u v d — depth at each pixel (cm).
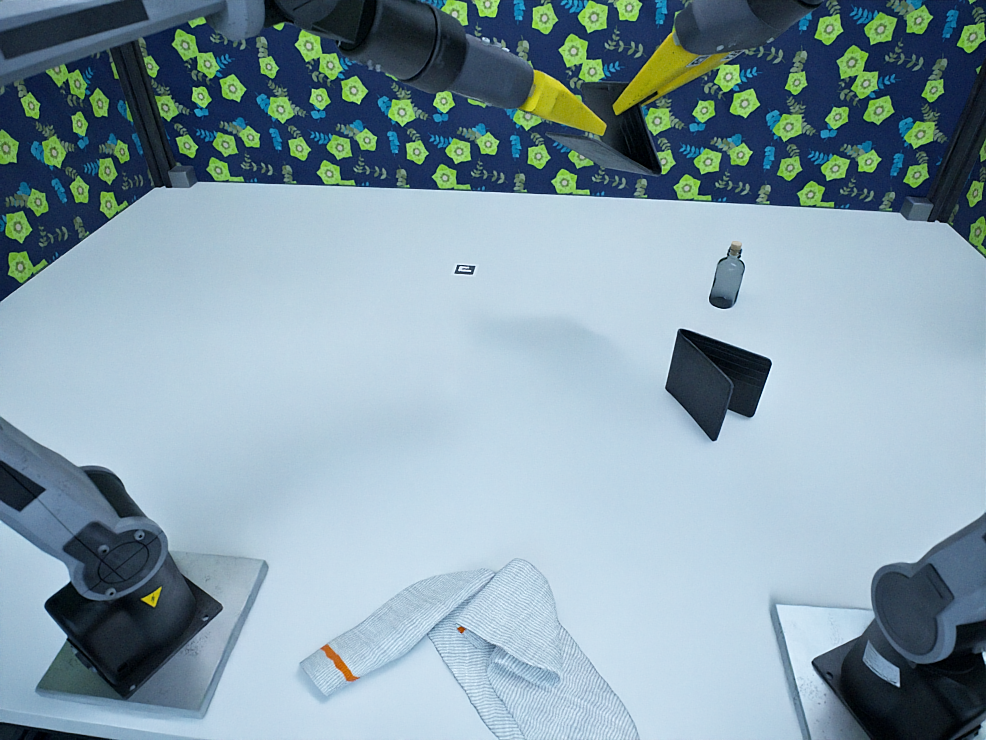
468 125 119.5
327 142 124.2
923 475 66.3
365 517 61.7
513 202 123.4
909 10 100.2
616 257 105.3
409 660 50.2
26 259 97.9
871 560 57.8
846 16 101.8
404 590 54.9
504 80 47.4
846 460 68.1
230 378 79.0
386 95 117.4
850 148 115.0
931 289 97.9
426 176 126.7
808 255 106.6
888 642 41.6
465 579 54.5
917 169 116.1
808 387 78.1
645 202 123.9
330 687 47.2
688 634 52.1
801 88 109.5
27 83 95.3
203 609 51.7
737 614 53.5
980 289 98.1
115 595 42.2
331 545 59.0
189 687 46.9
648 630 52.4
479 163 124.0
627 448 69.5
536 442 70.2
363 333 87.1
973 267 104.0
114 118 115.7
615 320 90.0
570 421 73.0
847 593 55.0
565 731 45.3
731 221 117.2
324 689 47.0
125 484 64.8
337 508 62.6
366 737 45.5
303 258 104.5
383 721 46.4
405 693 48.1
